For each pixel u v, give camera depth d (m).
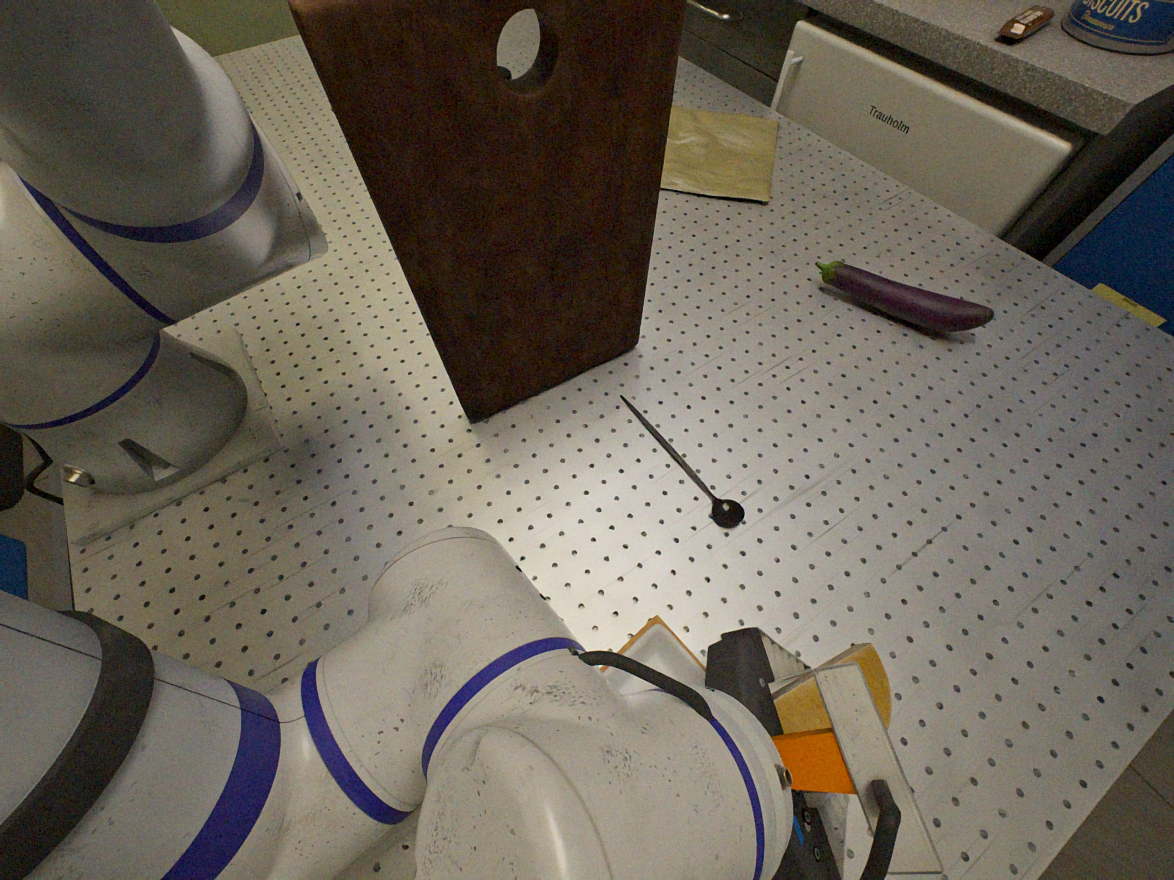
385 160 0.303
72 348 0.409
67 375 0.417
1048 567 0.482
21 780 0.129
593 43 0.312
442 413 0.592
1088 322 0.648
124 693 0.155
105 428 0.466
